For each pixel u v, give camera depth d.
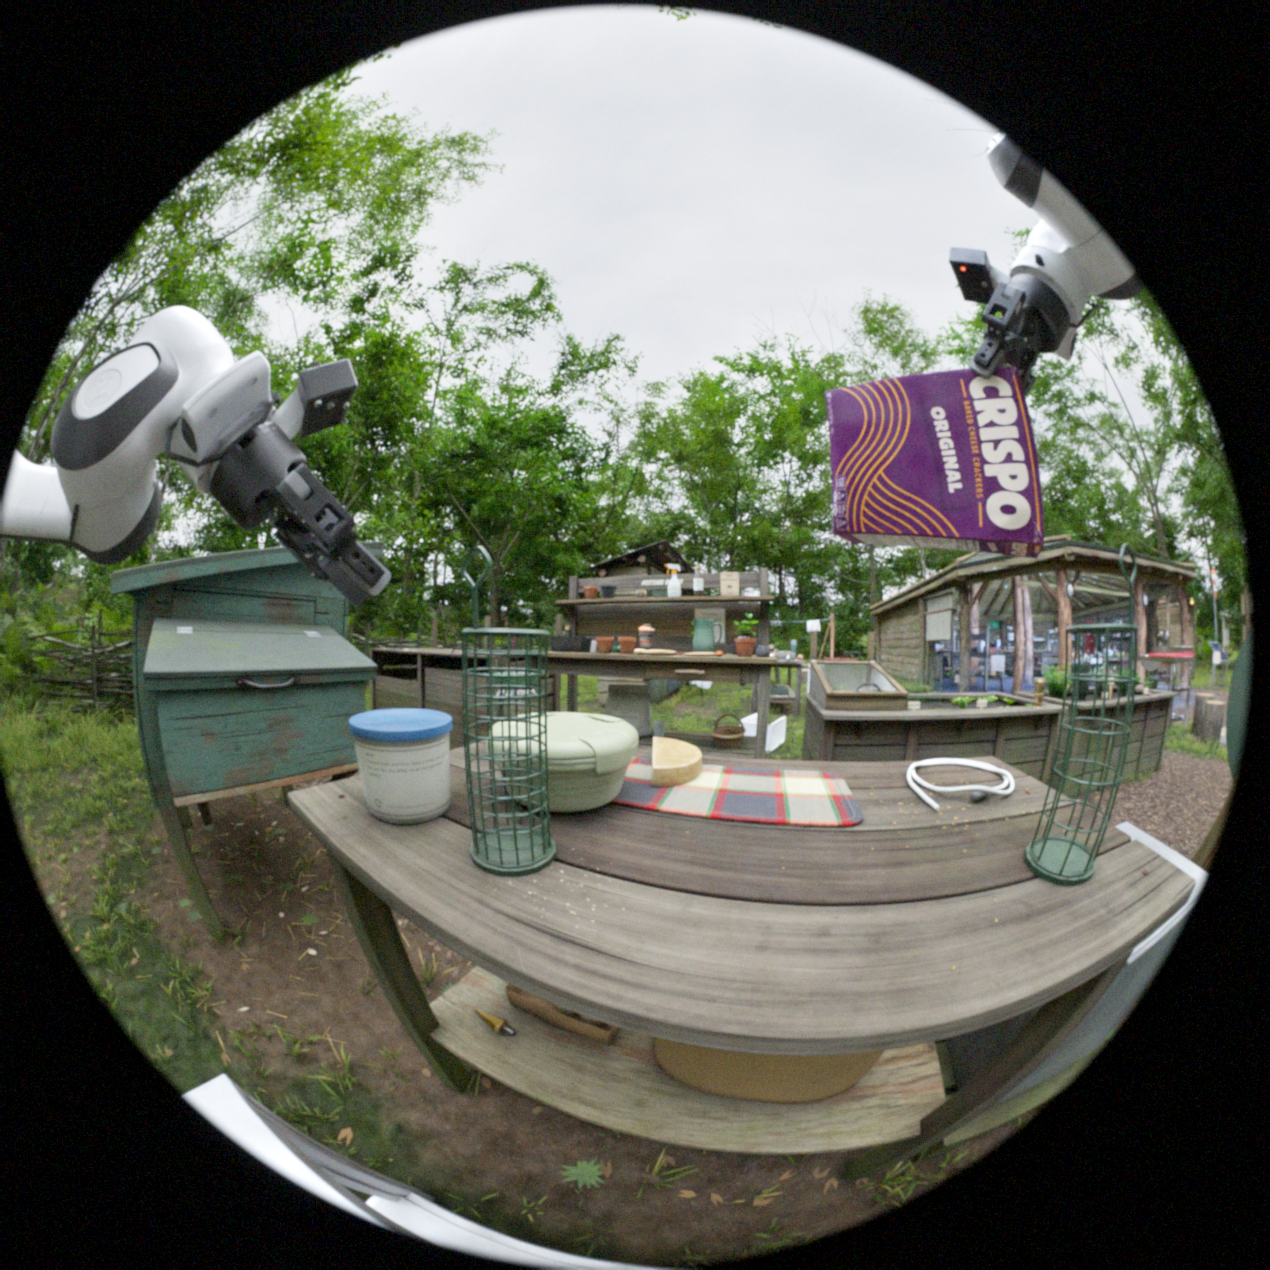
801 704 5.176
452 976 0.621
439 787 0.315
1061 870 0.086
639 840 0.302
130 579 0.273
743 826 0.325
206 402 0.077
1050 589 2.560
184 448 0.091
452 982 0.599
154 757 0.337
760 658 1.680
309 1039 0.223
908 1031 0.060
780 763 0.506
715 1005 0.115
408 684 2.710
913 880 0.178
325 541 0.169
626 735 0.378
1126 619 2.604
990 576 3.658
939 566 15.640
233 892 0.536
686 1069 0.237
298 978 0.388
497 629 0.238
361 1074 0.212
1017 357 0.114
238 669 0.446
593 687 7.138
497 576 12.283
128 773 0.623
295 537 0.176
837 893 0.192
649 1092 0.227
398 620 9.688
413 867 0.220
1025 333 0.088
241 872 0.650
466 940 0.157
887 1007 0.081
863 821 0.291
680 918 0.192
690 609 2.375
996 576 3.542
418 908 0.175
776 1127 0.124
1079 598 4.469
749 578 2.233
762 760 0.527
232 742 0.431
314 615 0.880
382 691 2.878
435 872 0.221
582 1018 0.365
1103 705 0.088
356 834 0.244
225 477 0.127
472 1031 0.315
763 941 0.160
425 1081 0.266
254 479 0.142
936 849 0.206
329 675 0.665
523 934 0.171
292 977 0.380
